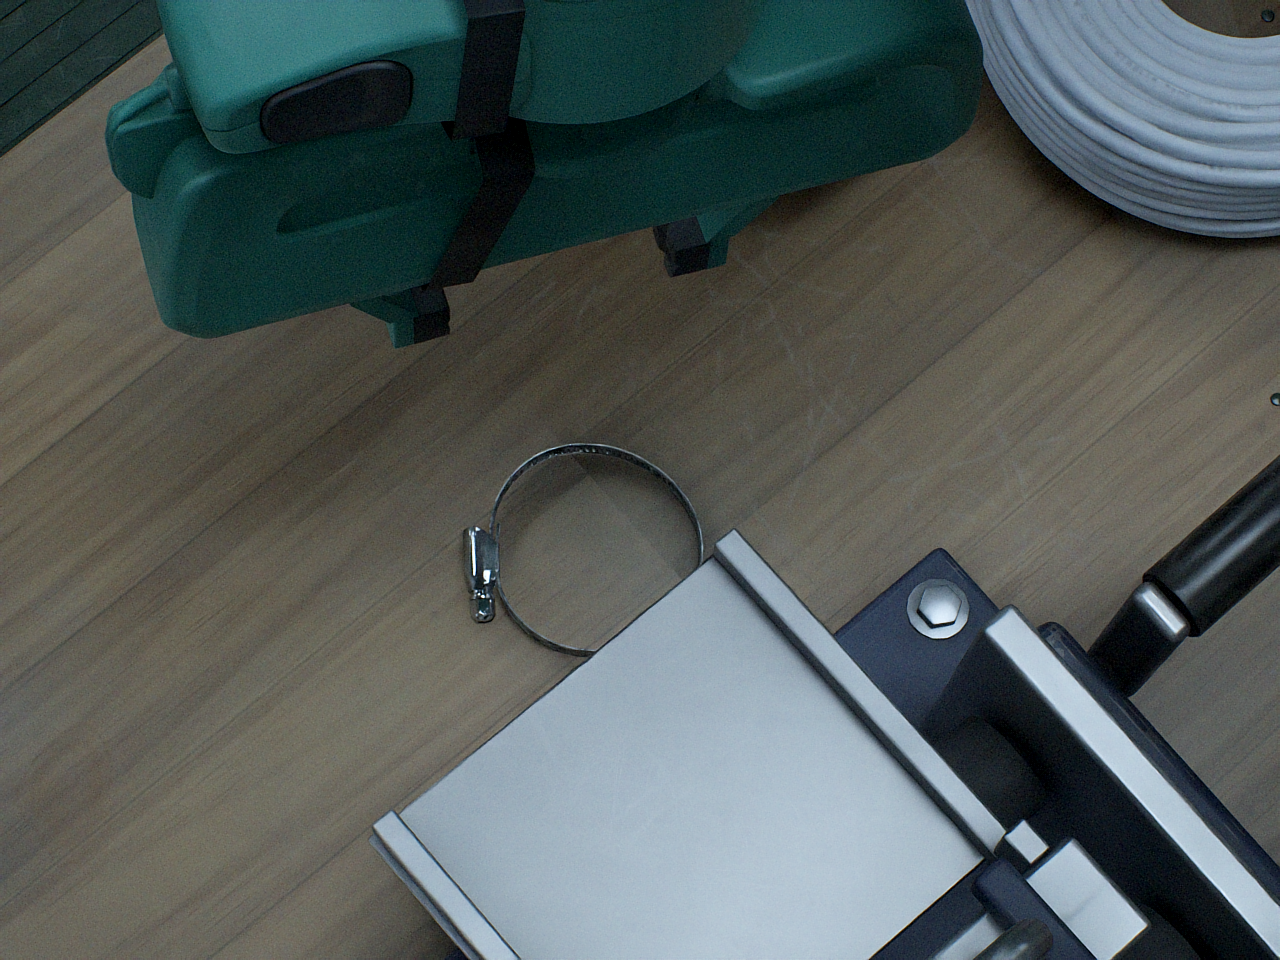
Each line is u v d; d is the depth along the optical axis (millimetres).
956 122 720
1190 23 920
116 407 930
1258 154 905
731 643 749
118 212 947
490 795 738
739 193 724
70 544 918
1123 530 930
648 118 666
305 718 906
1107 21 915
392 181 674
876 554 925
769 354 941
